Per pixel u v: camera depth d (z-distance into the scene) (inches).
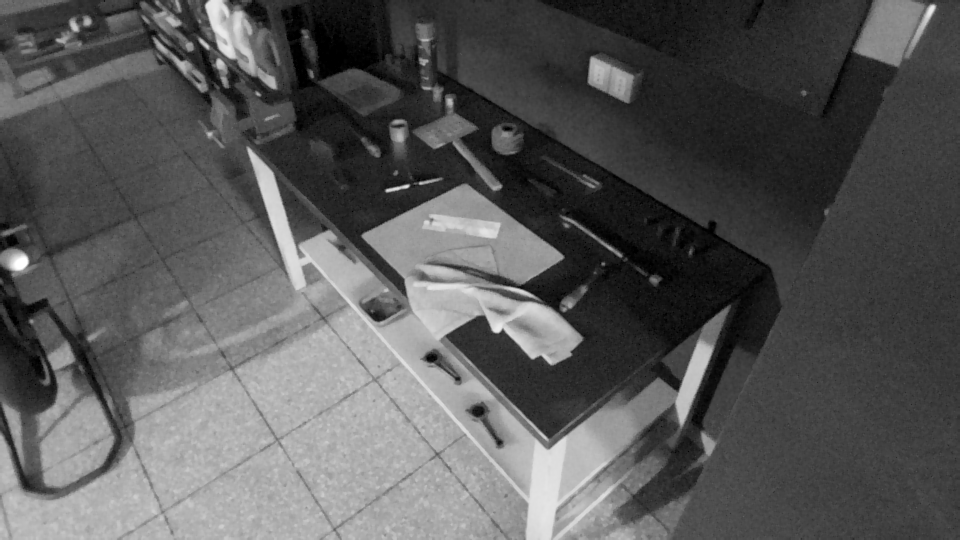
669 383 82.27
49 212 122.20
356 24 104.90
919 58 27.51
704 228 65.26
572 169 72.78
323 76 108.69
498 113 82.39
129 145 139.33
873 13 43.85
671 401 76.80
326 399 89.18
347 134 79.38
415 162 74.50
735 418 48.12
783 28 48.57
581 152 75.29
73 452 83.86
